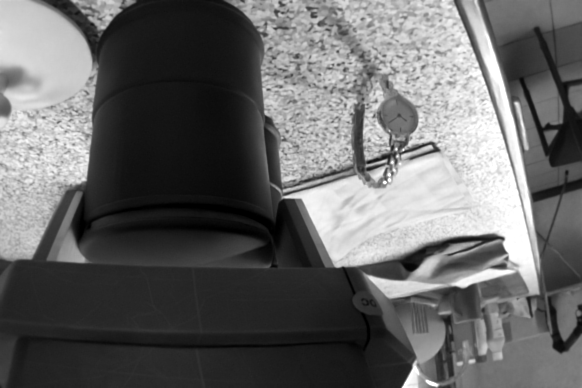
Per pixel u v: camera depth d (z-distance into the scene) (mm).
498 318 2088
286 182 373
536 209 3461
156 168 145
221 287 112
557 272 3237
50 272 104
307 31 206
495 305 1875
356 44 217
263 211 161
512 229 612
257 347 100
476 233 605
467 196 440
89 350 91
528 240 704
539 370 3089
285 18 196
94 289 103
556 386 2973
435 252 625
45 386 80
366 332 106
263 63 226
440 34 212
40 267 105
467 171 386
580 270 3137
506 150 352
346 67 235
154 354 94
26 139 264
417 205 446
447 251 626
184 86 159
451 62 235
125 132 152
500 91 265
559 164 1667
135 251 148
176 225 139
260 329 102
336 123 290
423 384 1973
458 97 270
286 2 186
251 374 94
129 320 97
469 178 403
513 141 336
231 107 165
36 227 422
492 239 645
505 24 1539
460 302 1109
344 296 115
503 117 298
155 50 162
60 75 190
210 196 146
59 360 86
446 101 274
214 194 147
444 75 247
